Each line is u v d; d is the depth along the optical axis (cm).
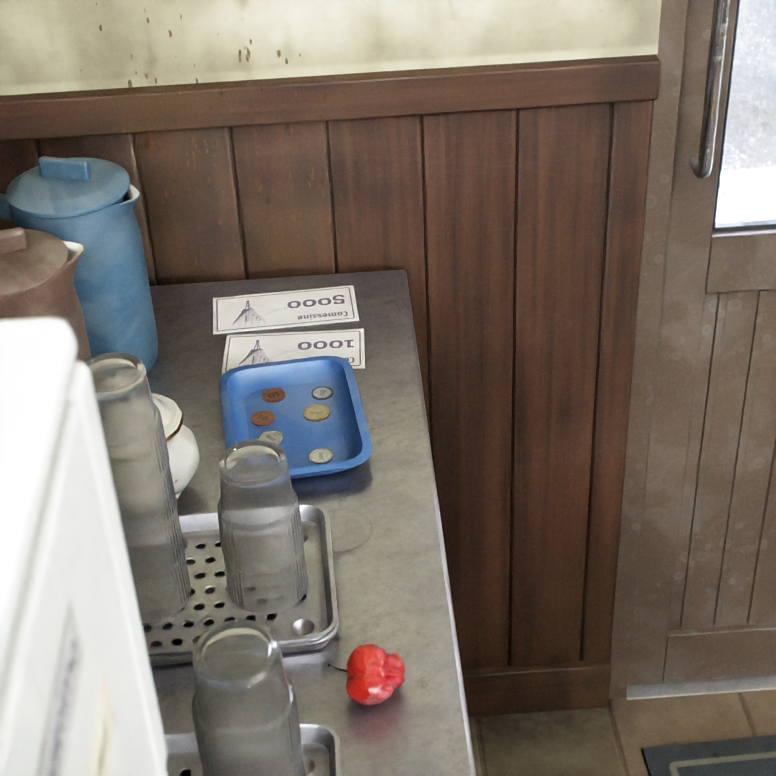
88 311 130.4
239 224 154.5
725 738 197.0
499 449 174.9
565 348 166.3
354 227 155.1
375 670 99.5
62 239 126.1
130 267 131.1
